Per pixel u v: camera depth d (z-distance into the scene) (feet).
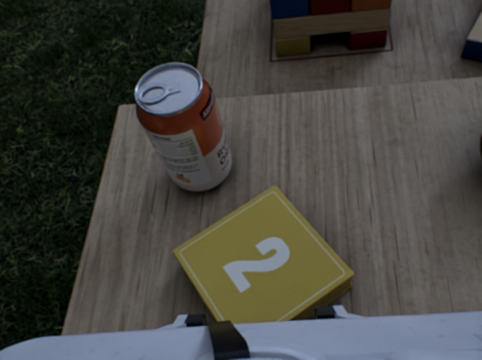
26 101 4.763
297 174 1.435
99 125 4.437
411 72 2.346
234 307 1.153
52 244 3.832
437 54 2.378
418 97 1.511
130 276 1.347
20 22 5.460
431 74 2.319
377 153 1.428
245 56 2.596
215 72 2.570
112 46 4.996
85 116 4.526
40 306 3.563
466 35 2.411
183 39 4.876
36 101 4.741
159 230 1.411
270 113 1.578
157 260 1.360
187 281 1.310
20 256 3.809
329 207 1.359
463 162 1.365
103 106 4.558
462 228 1.263
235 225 1.271
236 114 1.600
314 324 0.574
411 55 2.403
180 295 1.292
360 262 1.259
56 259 3.753
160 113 1.134
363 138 1.464
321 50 2.525
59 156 4.314
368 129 1.479
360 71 2.404
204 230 1.279
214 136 1.260
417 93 1.520
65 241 3.827
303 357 0.394
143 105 1.176
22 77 4.853
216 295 1.176
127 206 1.475
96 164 4.197
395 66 2.383
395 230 1.290
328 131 1.500
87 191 4.056
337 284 1.142
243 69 2.548
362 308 1.196
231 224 1.275
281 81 2.458
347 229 1.314
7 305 3.612
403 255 1.250
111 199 1.499
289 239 1.224
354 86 2.360
